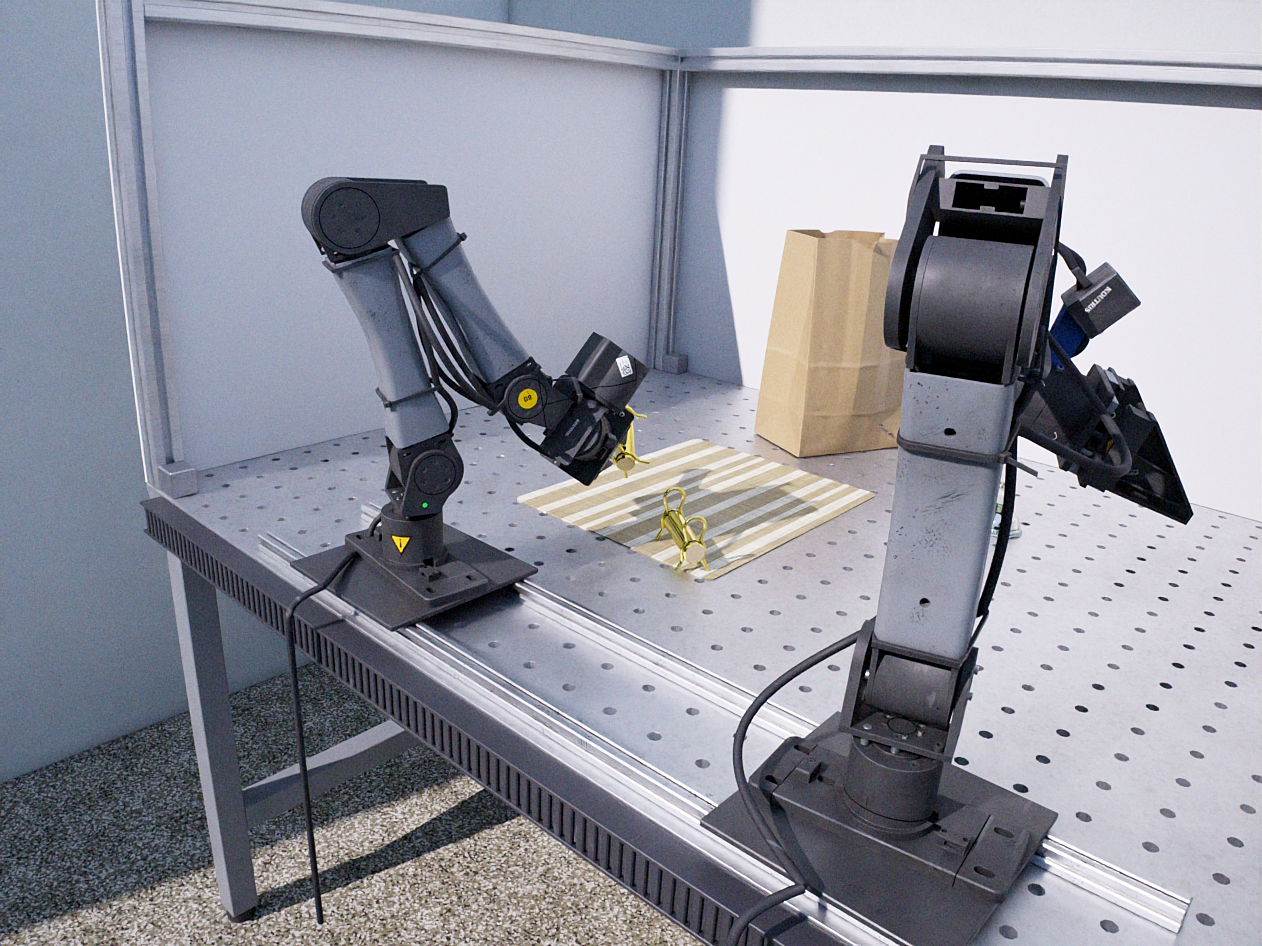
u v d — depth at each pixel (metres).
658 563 1.102
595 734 0.754
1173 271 1.317
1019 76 1.392
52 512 1.723
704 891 0.627
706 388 1.857
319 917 1.035
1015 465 0.518
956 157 0.512
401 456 0.933
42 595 1.746
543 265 1.703
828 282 1.402
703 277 1.895
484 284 1.613
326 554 1.023
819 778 0.689
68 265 1.635
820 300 1.407
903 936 0.558
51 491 1.712
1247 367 1.277
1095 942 0.586
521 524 1.191
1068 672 0.905
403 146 1.423
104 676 1.878
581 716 0.809
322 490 1.267
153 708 1.977
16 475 1.659
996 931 0.595
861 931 0.594
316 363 1.410
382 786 1.846
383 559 0.981
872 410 1.503
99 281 1.682
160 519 1.170
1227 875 0.643
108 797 1.757
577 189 1.716
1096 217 1.373
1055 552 1.178
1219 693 0.874
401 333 0.891
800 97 1.660
